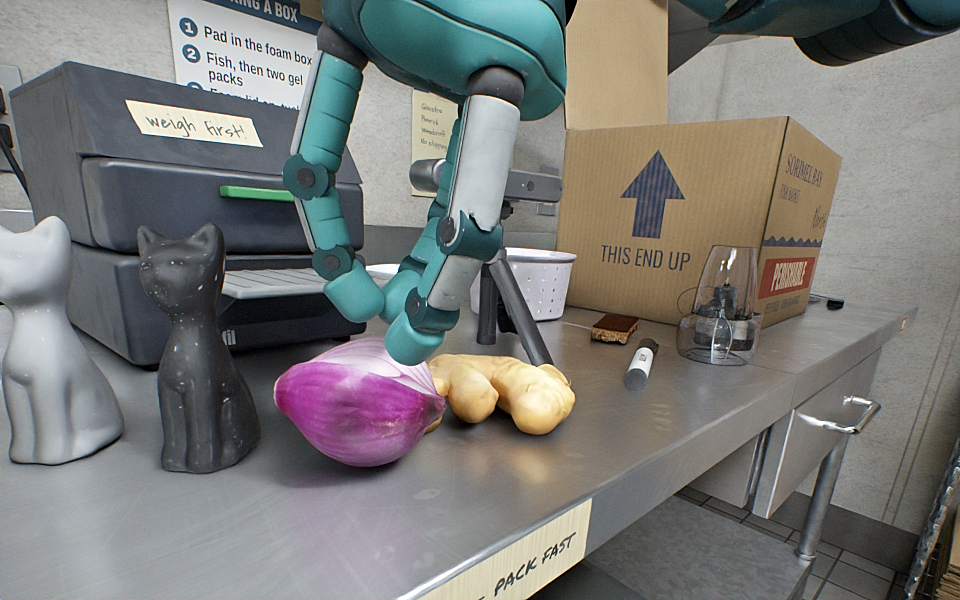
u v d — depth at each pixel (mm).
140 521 204
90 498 217
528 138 1191
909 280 1525
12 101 439
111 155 327
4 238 222
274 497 227
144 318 359
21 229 609
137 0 647
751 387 440
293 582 177
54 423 238
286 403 243
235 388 251
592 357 505
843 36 303
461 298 205
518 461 277
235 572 180
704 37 1210
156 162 346
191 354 232
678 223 671
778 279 711
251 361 420
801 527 1861
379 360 265
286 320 440
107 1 628
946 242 1454
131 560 182
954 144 1407
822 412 641
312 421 227
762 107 1710
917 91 1439
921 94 1435
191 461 239
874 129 1519
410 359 219
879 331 800
